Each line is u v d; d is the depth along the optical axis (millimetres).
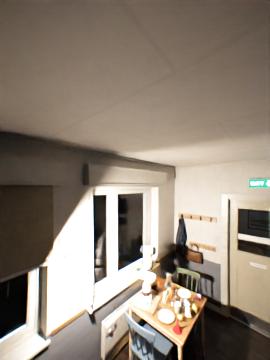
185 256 3250
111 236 2286
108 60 506
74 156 1683
